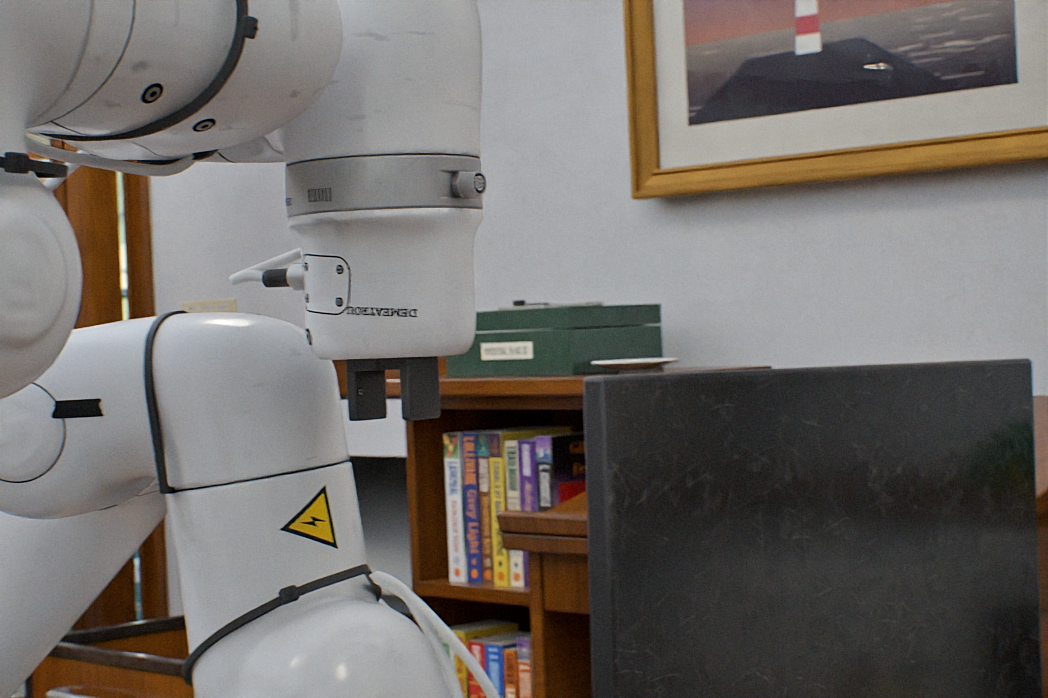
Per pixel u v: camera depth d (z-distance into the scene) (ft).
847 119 8.821
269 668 2.675
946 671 5.427
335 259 2.621
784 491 4.955
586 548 7.592
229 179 12.098
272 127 2.403
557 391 8.665
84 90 2.129
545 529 7.718
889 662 5.246
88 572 3.261
